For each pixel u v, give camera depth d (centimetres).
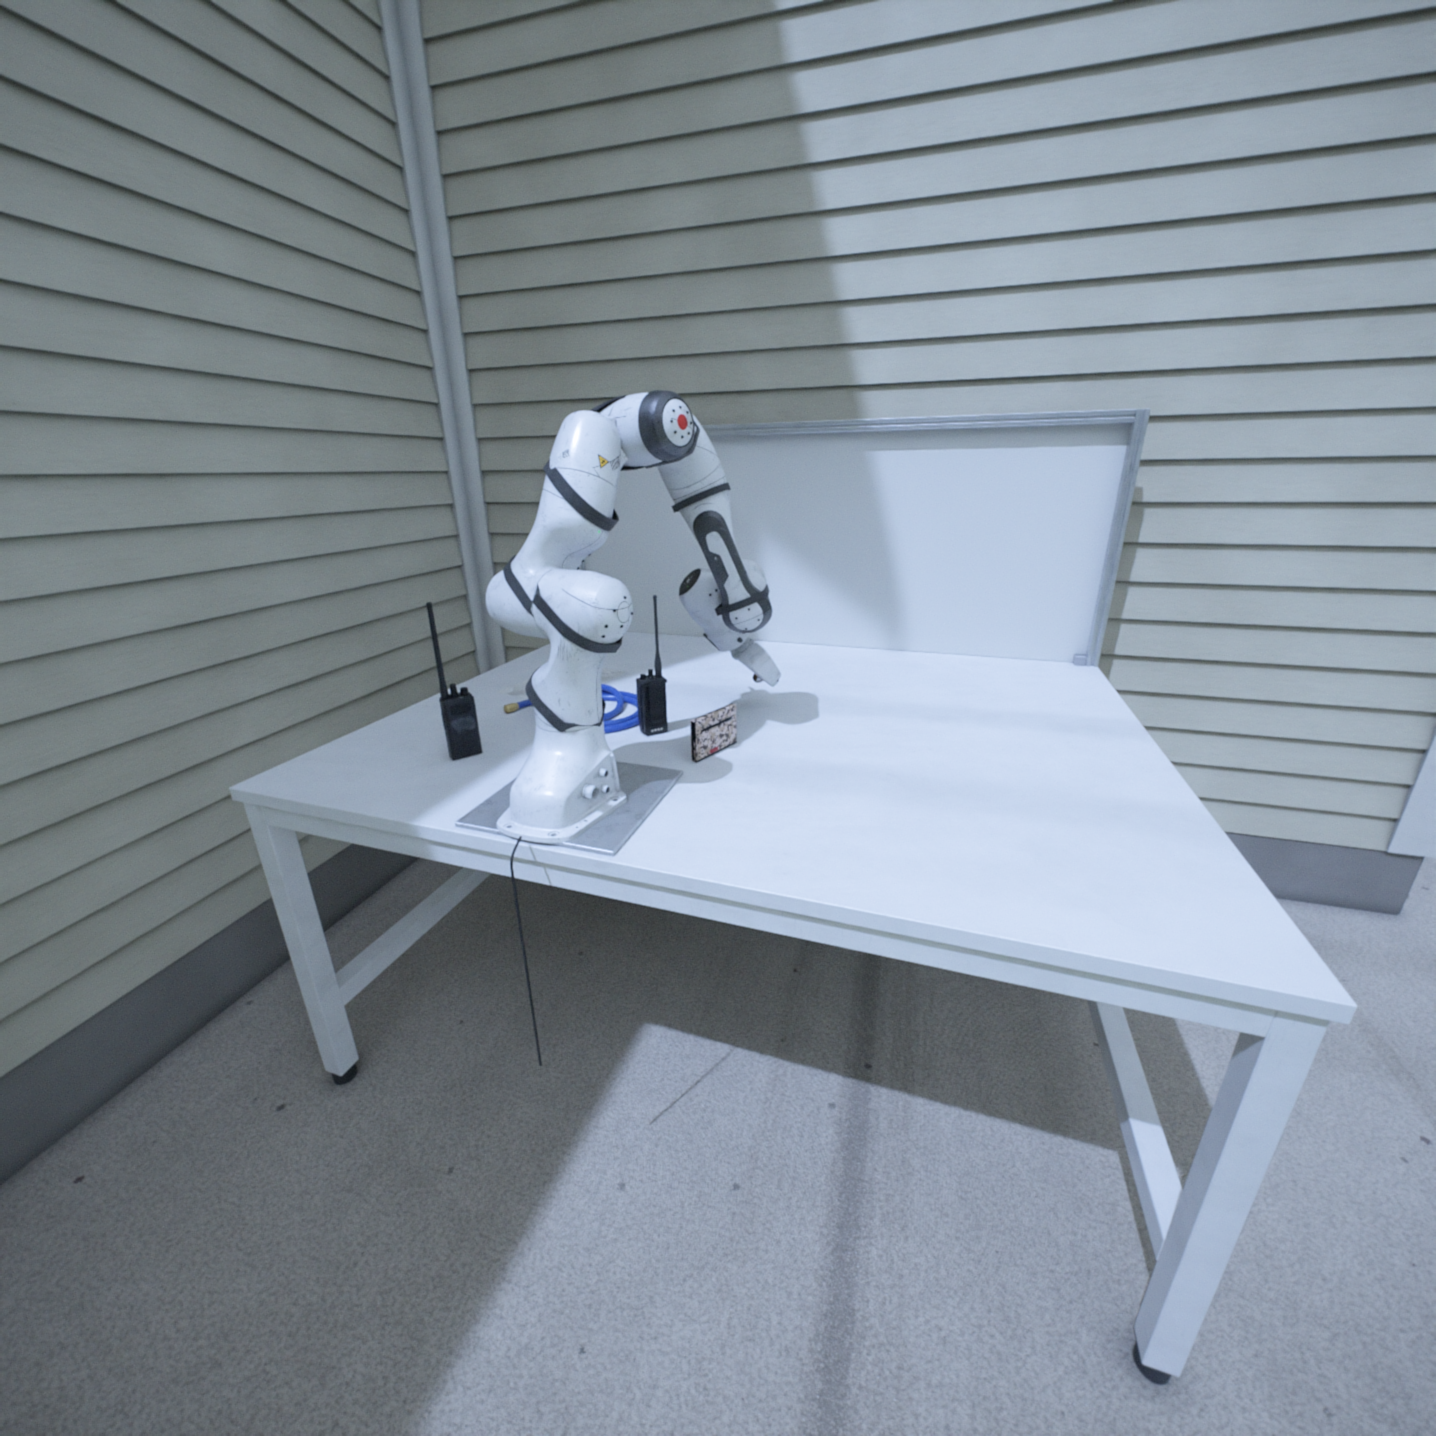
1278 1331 100.0
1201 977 70.8
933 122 160.2
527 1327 101.8
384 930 190.9
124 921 139.8
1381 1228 113.2
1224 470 167.2
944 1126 131.8
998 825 101.0
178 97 136.4
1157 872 88.8
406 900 204.2
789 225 176.7
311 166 166.3
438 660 120.7
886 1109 135.5
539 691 99.5
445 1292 106.3
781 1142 129.1
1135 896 83.9
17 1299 106.2
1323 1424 90.3
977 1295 104.9
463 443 225.6
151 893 144.8
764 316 186.1
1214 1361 96.8
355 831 111.0
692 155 177.5
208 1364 98.1
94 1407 93.7
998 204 162.2
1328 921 188.8
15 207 113.2
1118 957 73.6
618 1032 155.0
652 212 185.0
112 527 131.0
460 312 211.4
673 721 144.8
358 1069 146.4
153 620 139.8
